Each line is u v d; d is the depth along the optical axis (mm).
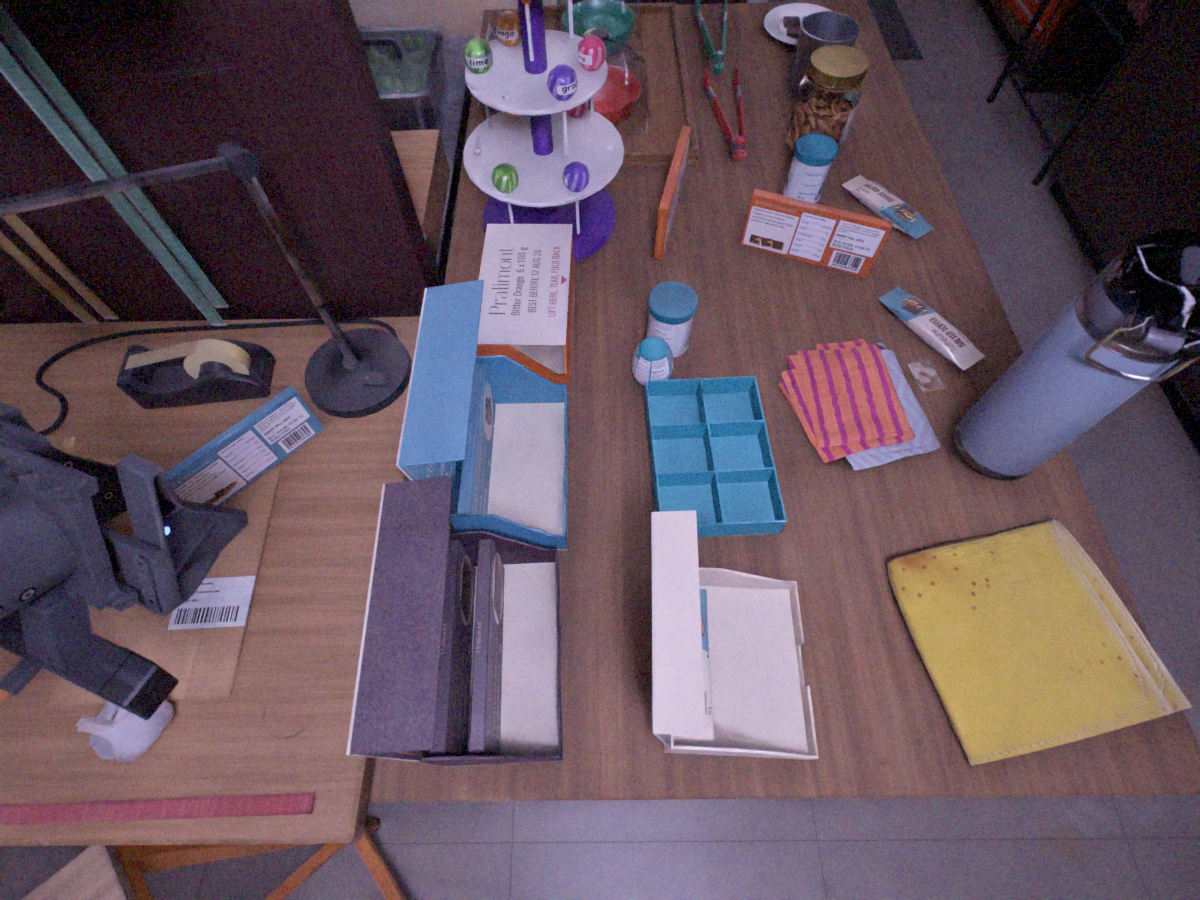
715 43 1029
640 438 657
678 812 1256
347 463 705
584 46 627
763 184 853
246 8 502
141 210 600
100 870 553
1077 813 1242
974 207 2117
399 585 395
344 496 685
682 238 804
